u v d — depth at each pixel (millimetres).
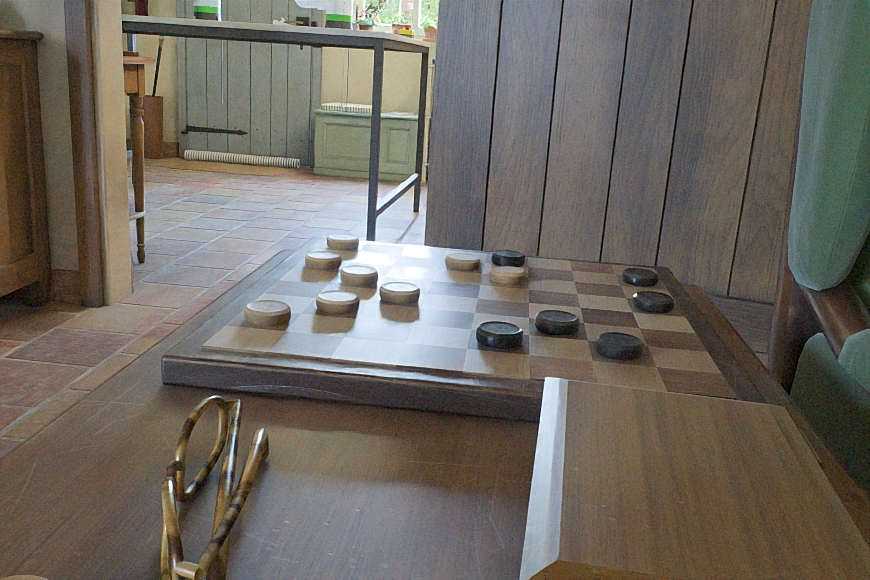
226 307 547
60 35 2356
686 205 2048
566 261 741
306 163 6000
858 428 570
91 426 406
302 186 5145
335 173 5649
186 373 456
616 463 283
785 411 347
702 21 1939
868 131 559
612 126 2069
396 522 340
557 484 267
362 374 448
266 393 454
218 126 5996
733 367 498
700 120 1991
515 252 724
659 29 1977
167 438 399
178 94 5974
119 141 2522
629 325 563
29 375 2001
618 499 259
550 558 226
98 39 2352
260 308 516
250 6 5751
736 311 2044
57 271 2538
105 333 2323
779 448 304
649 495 263
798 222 662
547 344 512
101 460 374
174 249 3333
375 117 3171
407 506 353
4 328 2307
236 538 321
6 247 2311
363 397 449
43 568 295
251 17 5768
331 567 307
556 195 2161
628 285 670
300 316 534
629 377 466
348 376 447
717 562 229
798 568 229
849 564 233
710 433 313
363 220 4202
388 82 5827
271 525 332
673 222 2069
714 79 1959
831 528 251
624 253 2131
